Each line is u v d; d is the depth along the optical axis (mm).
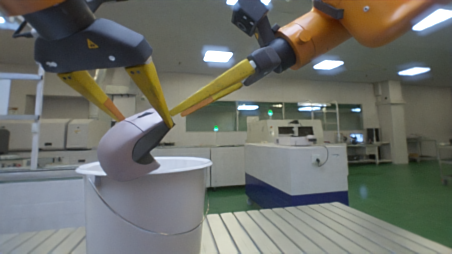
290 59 350
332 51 5348
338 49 5226
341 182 2341
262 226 764
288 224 777
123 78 6194
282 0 3287
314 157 2248
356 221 794
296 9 3529
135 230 382
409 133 8940
